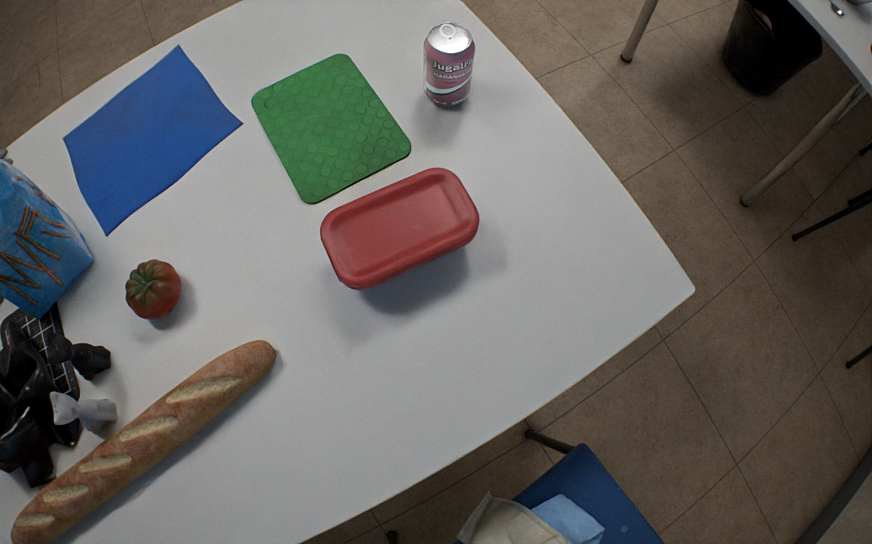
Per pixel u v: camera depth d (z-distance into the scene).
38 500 0.458
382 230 0.566
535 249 0.626
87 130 0.699
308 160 0.667
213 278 0.613
